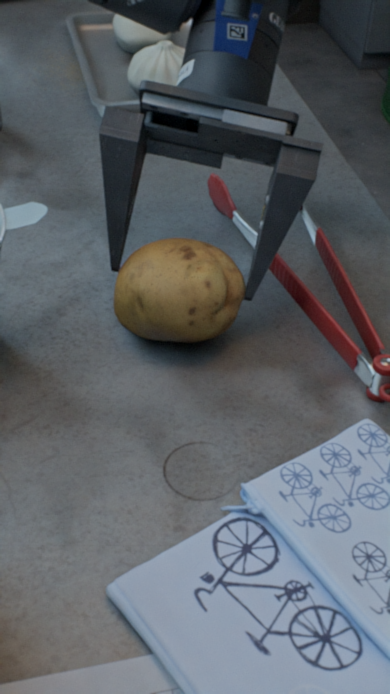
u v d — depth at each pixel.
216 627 0.422
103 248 0.679
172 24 0.556
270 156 0.568
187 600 0.433
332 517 0.468
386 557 0.454
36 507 0.487
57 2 1.070
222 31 0.534
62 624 0.433
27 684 0.408
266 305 0.632
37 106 0.857
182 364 0.581
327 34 3.105
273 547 0.462
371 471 0.496
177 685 0.403
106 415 0.543
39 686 0.408
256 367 0.581
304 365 0.584
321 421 0.545
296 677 0.405
